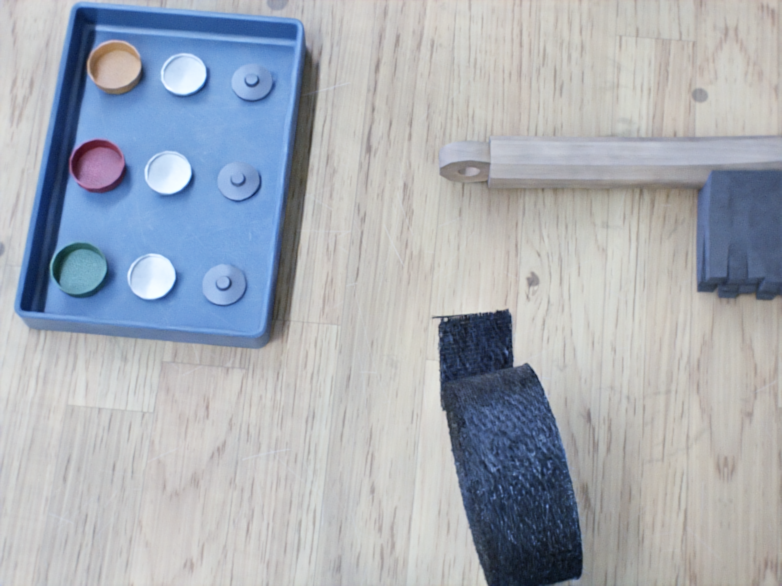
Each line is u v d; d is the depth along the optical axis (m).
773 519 0.629
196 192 0.682
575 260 0.671
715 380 0.651
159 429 0.646
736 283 0.643
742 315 0.661
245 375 0.654
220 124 0.694
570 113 0.697
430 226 0.678
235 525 0.630
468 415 0.557
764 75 0.703
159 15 0.697
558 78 0.704
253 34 0.707
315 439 0.643
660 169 0.655
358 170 0.688
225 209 0.678
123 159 0.677
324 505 0.633
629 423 0.644
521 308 0.663
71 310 0.662
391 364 0.655
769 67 0.705
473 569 0.623
